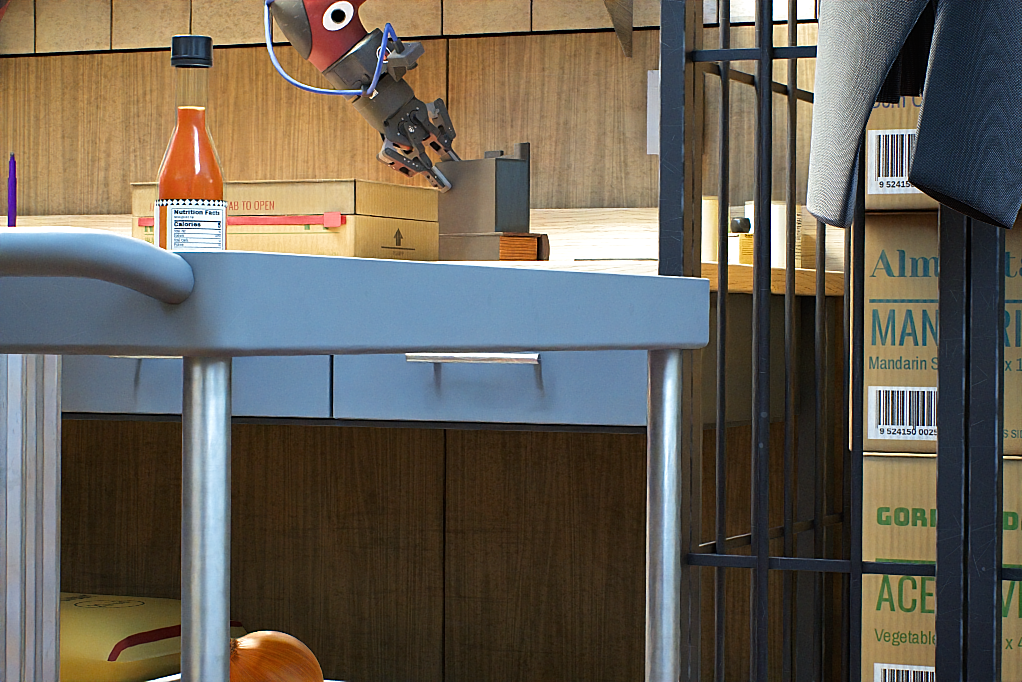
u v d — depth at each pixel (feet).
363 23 12.113
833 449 11.070
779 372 10.735
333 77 11.097
